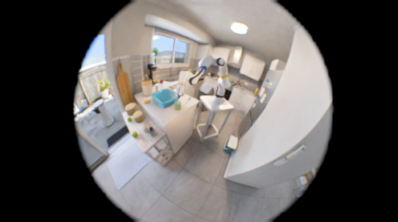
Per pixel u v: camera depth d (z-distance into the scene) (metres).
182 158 1.107
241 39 1.316
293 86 0.347
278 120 0.489
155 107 0.756
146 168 0.753
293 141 0.233
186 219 0.276
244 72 2.165
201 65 0.690
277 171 0.350
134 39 0.424
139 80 0.841
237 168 0.772
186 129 1.153
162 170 0.834
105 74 1.316
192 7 0.453
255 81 2.331
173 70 1.893
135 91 0.852
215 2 0.317
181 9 0.485
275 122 0.527
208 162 1.137
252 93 2.401
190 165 1.035
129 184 0.402
